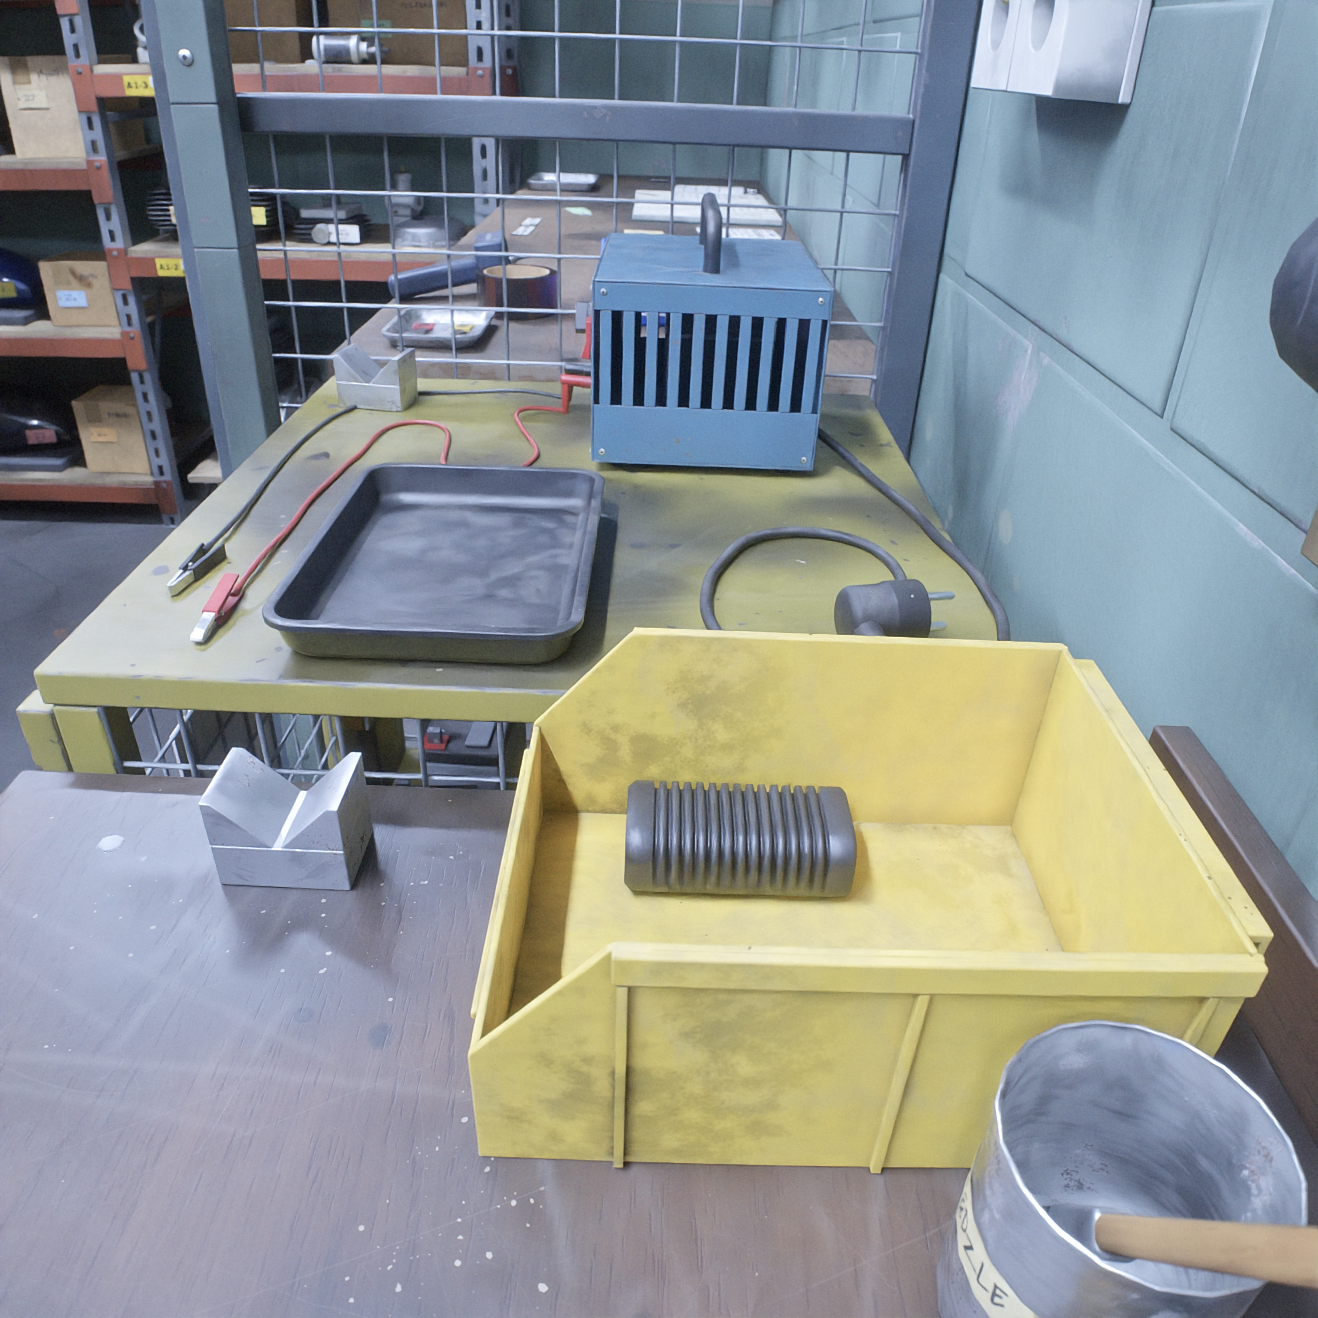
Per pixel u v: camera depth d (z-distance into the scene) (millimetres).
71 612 2304
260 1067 341
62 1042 344
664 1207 305
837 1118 304
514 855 363
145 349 2472
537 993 369
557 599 551
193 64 779
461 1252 290
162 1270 280
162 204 2402
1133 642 520
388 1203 302
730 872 401
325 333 2941
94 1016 354
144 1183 302
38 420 2697
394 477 656
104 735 494
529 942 390
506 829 452
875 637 413
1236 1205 253
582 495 659
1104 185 563
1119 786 354
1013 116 717
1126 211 536
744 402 693
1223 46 437
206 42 771
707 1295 282
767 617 547
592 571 587
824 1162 316
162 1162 308
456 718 486
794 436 705
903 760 440
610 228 1846
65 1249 283
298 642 484
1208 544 450
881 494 707
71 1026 350
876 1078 293
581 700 425
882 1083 295
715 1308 279
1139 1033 266
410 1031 357
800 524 656
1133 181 527
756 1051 287
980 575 586
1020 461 693
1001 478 734
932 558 620
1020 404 701
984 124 789
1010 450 719
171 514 2703
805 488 711
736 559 607
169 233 2542
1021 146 700
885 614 501
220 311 882
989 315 770
